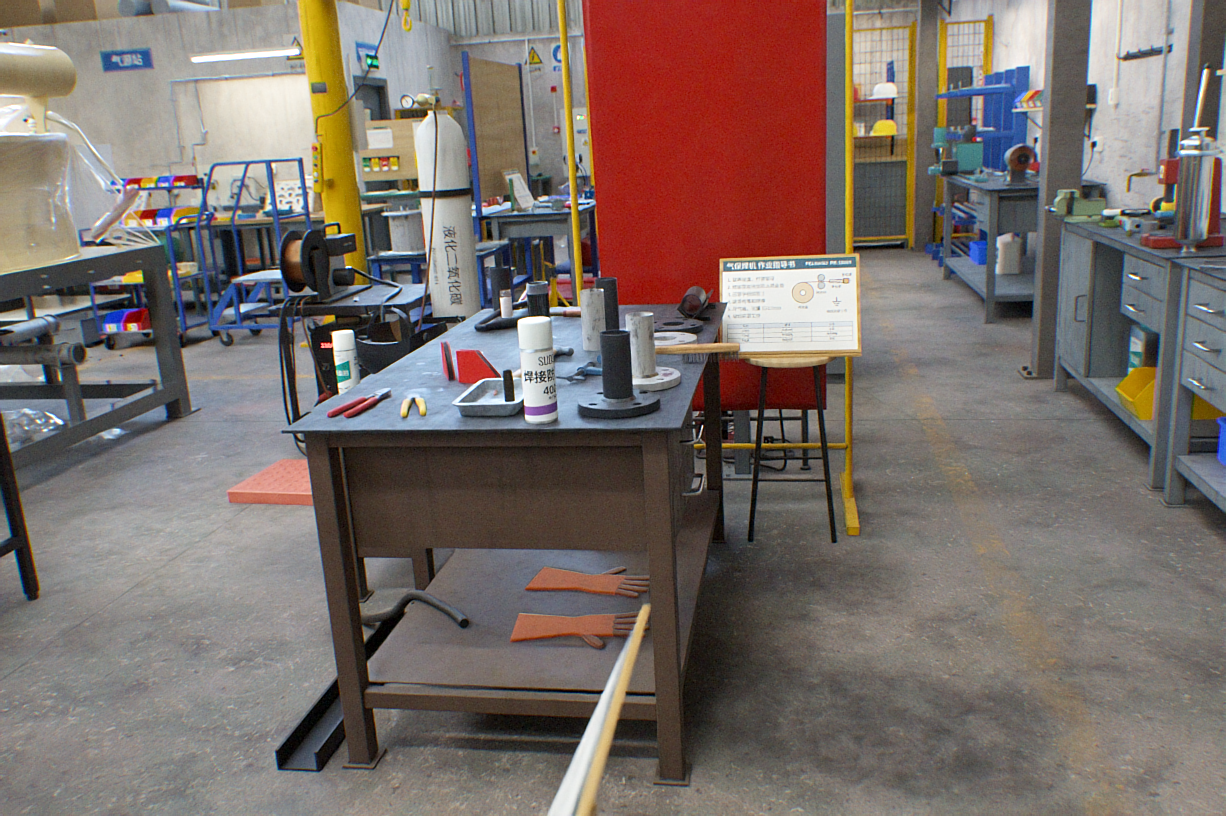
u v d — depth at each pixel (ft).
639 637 2.834
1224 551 10.067
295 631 9.534
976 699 7.778
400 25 40.822
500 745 7.546
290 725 7.973
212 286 29.523
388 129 35.858
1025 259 26.337
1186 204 11.014
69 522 12.808
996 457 13.195
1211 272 9.854
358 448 6.925
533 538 6.883
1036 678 8.016
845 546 10.713
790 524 11.388
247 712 8.195
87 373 21.908
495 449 6.760
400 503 6.981
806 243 11.161
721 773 7.067
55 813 7.058
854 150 33.720
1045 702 7.685
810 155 10.916
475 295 15.146
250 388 19.594
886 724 7.525
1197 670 7.996
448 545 7.004
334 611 7.093
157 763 7.574
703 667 8.472
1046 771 6.884
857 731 7.460
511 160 26.868
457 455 6.817
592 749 2.506
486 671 7.430
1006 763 6.993
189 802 7.092
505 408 6.663
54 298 28.623
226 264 30.348
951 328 21.310
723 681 8.240
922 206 33.196
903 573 9.999
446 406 7.042
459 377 7.718
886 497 12.029
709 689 8.134
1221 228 13.145
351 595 7.099
